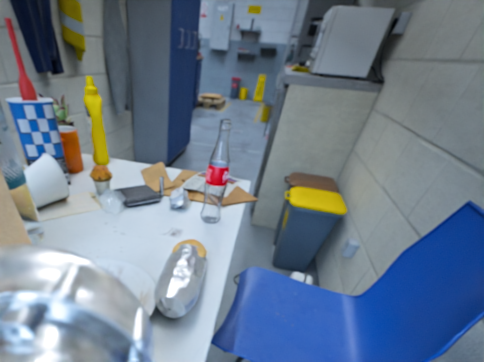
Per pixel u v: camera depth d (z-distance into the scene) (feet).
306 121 5.618
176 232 1.801
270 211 7.109
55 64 5.415
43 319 0.520
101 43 6.984
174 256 1.298
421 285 2.017
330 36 5.005
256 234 7.135
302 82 5.233
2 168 1.246
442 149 2.925
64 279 0.504
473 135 2.534
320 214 4.890
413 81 3.890
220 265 1.554
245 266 6.039
